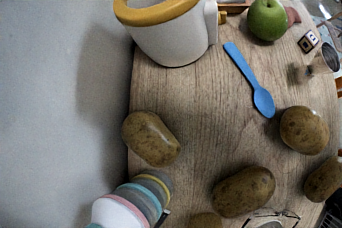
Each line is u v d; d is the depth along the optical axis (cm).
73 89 14.9
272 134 17.3
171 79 24.5
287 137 12.7
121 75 26.0
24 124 7.9
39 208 5.9
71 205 10.3
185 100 22.9
